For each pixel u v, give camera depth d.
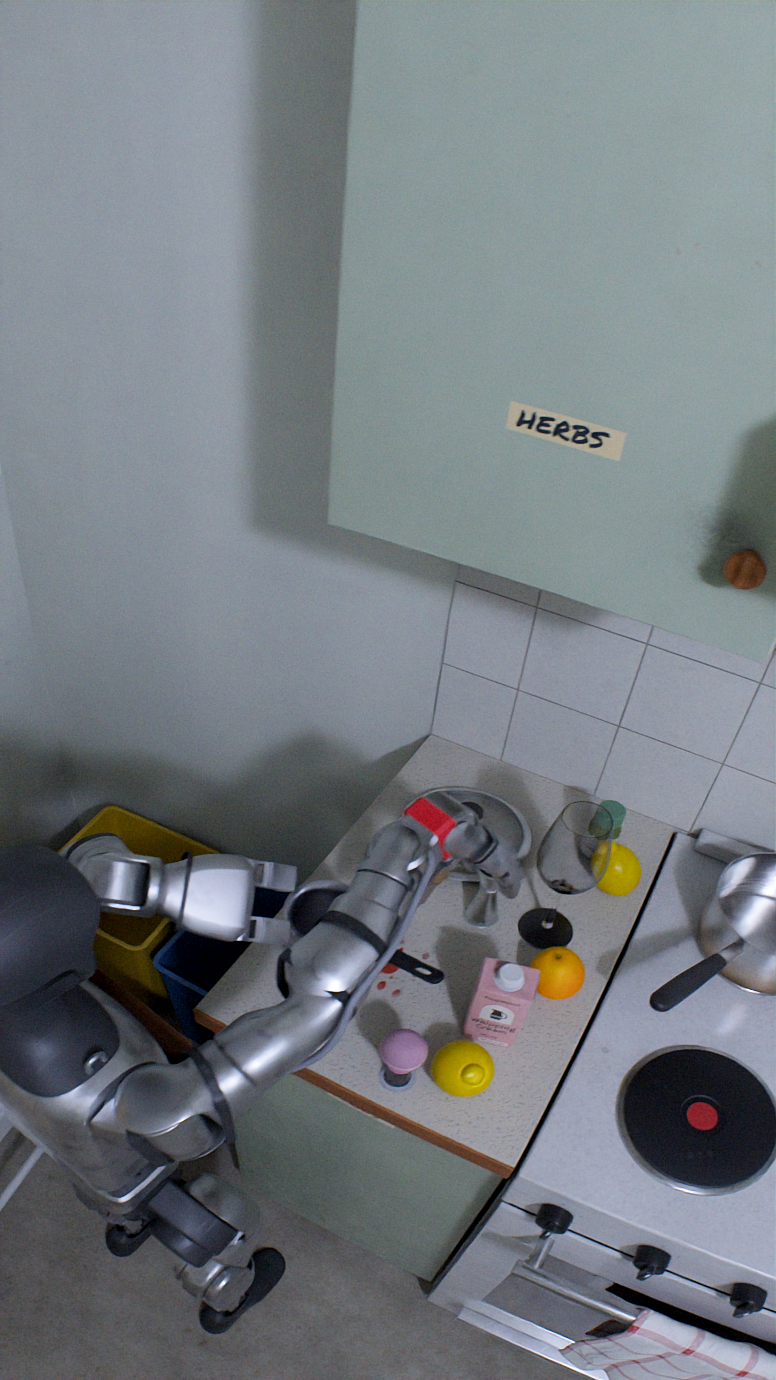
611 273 0.536
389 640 1.304
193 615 1.490
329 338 1.055
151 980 1.754
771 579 0.607
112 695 1.760
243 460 1.239
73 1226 1.452
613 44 0.443
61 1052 0.656
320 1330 1.334
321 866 1.138
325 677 1.417
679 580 0.645
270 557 1.324
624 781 1.228
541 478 0.654
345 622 1.326
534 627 1.154
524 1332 1.190
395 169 0.560
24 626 1.746
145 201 1.053
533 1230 0.877
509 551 0.706
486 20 0.467
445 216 0.565
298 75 0.859
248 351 1.124
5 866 0.594
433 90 0.512
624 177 0.493
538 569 0.703
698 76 0.433
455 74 0.499
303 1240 1.476
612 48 0.445
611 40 0.442
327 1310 1.366
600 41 0.446
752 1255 0.735
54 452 1.426
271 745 1.591
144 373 1.231
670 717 1.127
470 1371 1.282
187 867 0.779
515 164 0.520
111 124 1.002
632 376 0.572
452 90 0.507
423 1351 1.311
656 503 0.619
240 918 0.783
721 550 0.614
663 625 0.674
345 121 0.871
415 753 1.327
